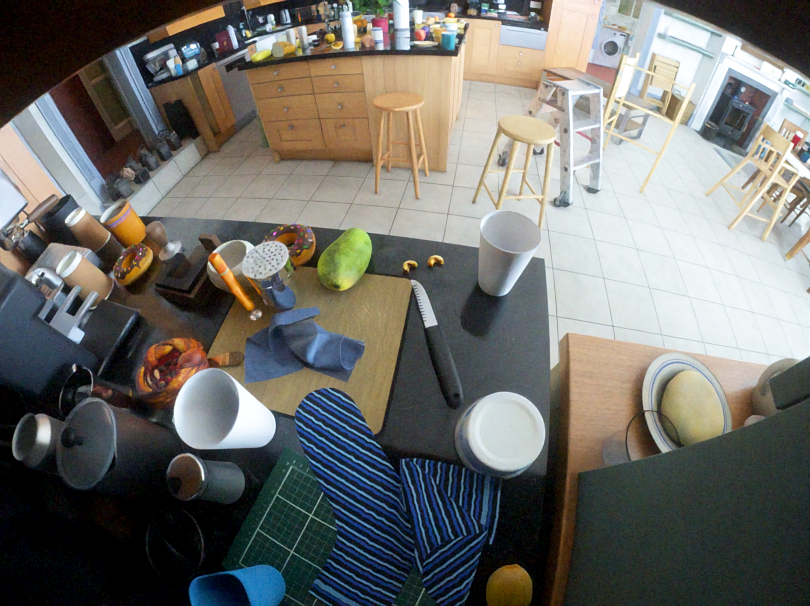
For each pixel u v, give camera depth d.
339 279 0.430
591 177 1.970
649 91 3.253
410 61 1.594
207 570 0.256
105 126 2.936
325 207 2.056
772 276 1.487
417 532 0.276
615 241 1.742
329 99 1.916
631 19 4.154
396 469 0.330
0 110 0.071
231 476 0.283
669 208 1.946
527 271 0.485
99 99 2.703
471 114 2.889
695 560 0.107
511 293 0.462
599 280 1.570
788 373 0.089
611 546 0.197
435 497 0.305
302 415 0.368
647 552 0.152
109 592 0.164
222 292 0.499
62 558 0.162
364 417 0.366
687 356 0.358
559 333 1.402
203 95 2.416
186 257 0.561
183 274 0.513
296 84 1.849
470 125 2.722
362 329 0.439
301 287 0.450
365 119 2.002
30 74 0.057
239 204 2.182
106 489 0.202
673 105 3.046
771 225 1.583
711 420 0.278
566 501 0.293
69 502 0.276
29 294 0.267
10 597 0.076
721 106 2.676
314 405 0.375
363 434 0.351
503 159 2.197
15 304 0.247
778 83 1.853
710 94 2.577
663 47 2.658
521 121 1.422
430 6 3.180
